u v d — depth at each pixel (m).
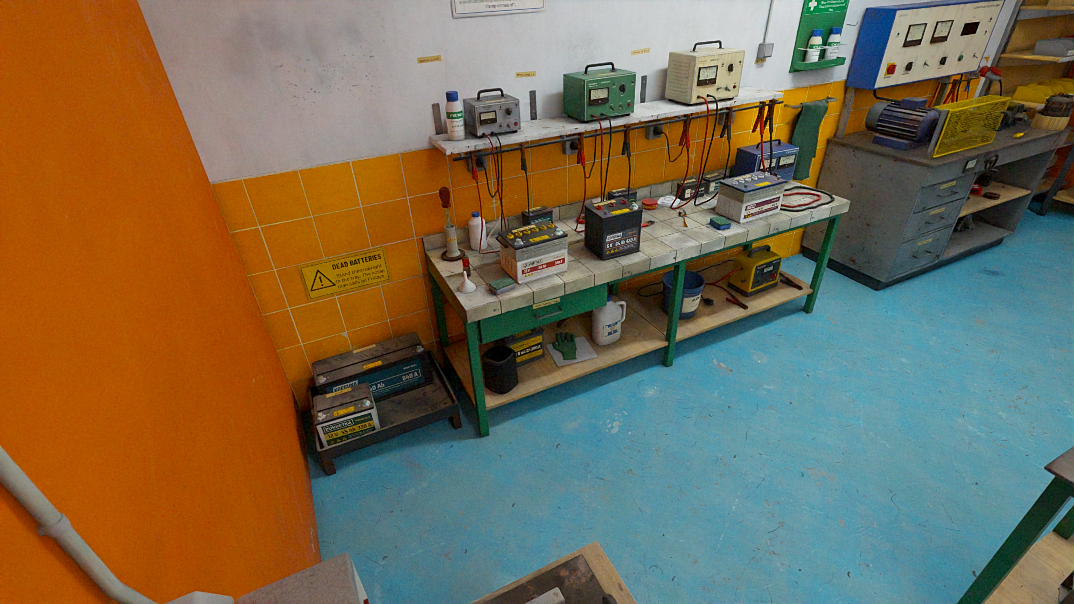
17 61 0.731
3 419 0.493
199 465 0.972
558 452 2.327
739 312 2.913
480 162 2.308
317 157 2.080
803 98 3.095
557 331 2.830
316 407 2.220
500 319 2.118
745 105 2.923
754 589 1.779
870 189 3.190
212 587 0.865
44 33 0.851
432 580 1.853
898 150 3.072
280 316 2.319
